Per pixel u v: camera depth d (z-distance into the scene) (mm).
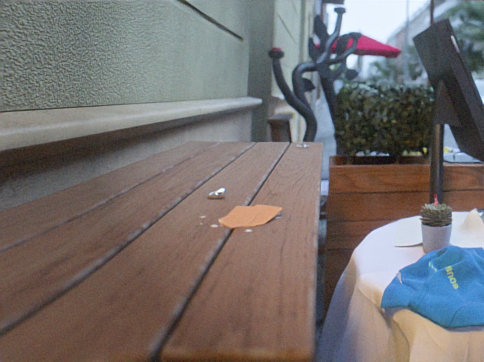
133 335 215
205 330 229
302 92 2091
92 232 361
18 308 250
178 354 205
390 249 936
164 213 463
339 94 1620
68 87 652
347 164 1728
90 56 723
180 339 216
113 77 828
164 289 273
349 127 1613
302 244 390
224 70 1869
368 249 923
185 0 1297
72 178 624
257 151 968
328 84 2219
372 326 757
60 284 270
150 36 1030
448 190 1706
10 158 477
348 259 1591
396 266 845
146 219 421
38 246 330
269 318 254
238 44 2143
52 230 363
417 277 779
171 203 496
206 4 1536
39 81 582
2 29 528
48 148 527
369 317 758
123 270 292
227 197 546
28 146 472
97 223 386
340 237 1586
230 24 1945
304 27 8139
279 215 478
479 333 653
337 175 1588
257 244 383
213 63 1678
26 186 536
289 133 3317
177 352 206
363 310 764
